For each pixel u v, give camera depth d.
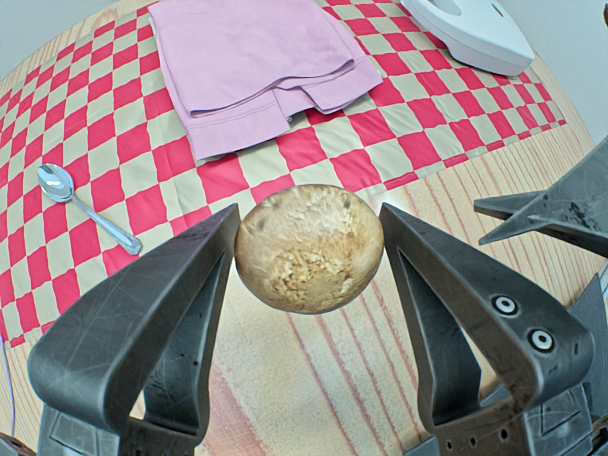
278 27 0.276
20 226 0.223
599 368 0.222
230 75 0.256
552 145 0.339
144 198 0.251
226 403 0.217
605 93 0.292
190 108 0.232
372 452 0.217
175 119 0.274
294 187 0.079
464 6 0.290
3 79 0.267
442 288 0.060
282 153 0.276
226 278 0.085
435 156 0.296
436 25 0.302
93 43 0.295
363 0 0.361
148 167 0.258
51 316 0.208
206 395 0.066
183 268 0.055
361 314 0.249
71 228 0.233
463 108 0.322
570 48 0.322
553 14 0.309
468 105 0.325
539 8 0.332
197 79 0.248
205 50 0.264
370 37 0.335
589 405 0.199
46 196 0.236
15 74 0.271
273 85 0.263
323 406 0.225
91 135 0.260
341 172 0.278
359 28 0.338
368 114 0.299
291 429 0.217
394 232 0.087
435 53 0.344
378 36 0.338
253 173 0.268
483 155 0.308
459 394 0.063
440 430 0.056
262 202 0.078
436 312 0.073
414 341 0.075
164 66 0.255
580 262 0.295
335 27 0.275
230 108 0.259
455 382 0.063
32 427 0.162
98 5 0.305
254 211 0.077
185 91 0.236
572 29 0.288
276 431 0.215
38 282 0.213
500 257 0.278
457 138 0.307
